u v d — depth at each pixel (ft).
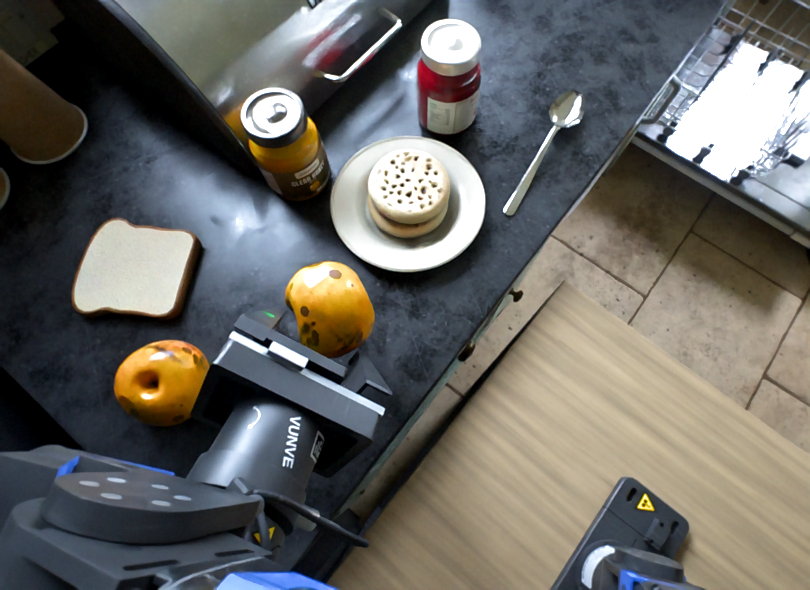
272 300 1.542
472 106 1.639
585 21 1.958
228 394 0.921
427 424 4.293
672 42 1.923
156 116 1.783
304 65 1.609
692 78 4.906
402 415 1.423
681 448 1.557
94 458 0.588
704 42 5.081
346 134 1.762
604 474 1.528
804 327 4.623
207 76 1.401
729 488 1.517
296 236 1.620
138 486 0.503
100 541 0.404
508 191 1.685
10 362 1.469
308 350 0.866
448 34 1.478
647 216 5.022
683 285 4.762
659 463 1.541
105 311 1.497
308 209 1.655
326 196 1.673
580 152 1.742
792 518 1.489
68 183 1.684
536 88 1.840
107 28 1.385
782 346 4.558
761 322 4.638
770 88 4.869
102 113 1.786
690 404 1.605
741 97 4.828
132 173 1.699
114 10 1.248
